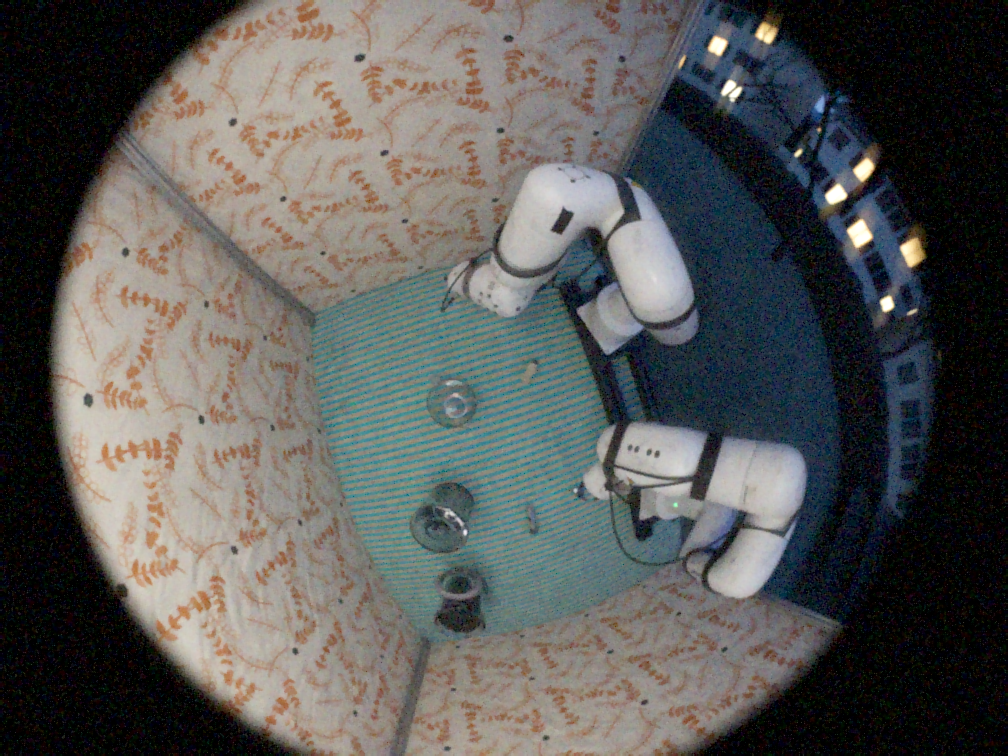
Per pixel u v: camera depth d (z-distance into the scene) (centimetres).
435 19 9.5
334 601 28.6
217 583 9.5
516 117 29.9
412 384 63.5
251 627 9.1
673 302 21.5
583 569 53.6
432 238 57.6
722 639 14.5
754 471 14.9
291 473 38.9
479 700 20.2
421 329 66.6
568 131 34.1
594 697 15.6
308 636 16.4
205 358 22.9
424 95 22.0
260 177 21.5
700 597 31.1
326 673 12.3
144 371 10.1
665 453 23.4
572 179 20.4
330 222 39.9
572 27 11.6
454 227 56.3
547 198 21.7
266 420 36.8
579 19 10.0
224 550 13.9
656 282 20.9
